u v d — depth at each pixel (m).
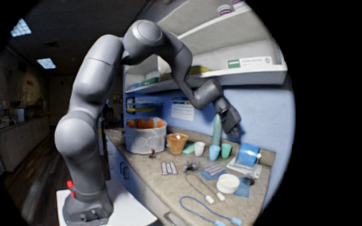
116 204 0.388
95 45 0.268
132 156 0.726
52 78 5.306
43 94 4.590
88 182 0.279
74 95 0.295
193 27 0.728
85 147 0.208
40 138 3.061
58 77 5.509
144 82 1.132
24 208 0.630
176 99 1.135
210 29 0.425
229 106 0.413
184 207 0.289
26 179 1.179
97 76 0.266
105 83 0.285
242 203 0.219
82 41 2.521
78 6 1.187
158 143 0.761
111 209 0.338
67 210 0.250
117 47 0.284
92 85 0.264
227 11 0.323
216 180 0.398
